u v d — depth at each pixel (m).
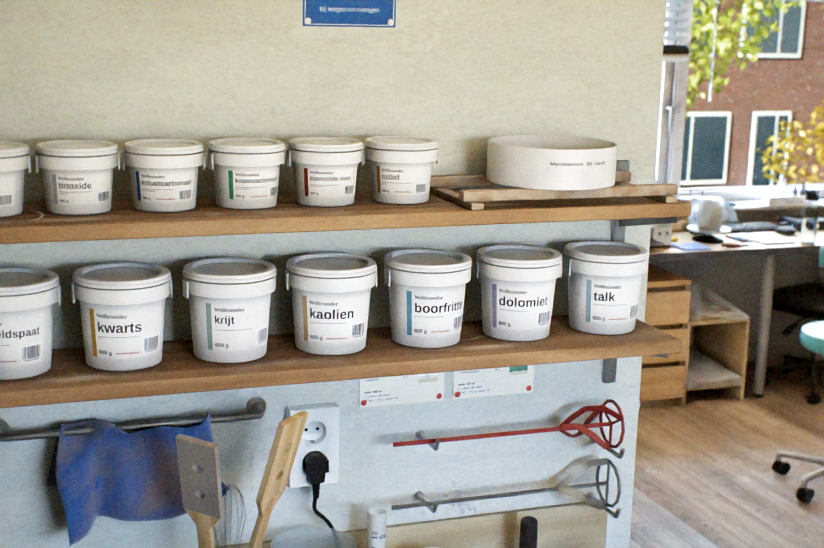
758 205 6.413
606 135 2.144
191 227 1.722
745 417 5.780
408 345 1.948
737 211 6.484
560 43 2.080
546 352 1.951
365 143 1.902
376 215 1.810
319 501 2.106
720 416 5.784
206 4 1.874
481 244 2.108
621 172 2.113
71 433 1.888
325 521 2.077
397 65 1.994
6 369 1.730
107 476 1.917
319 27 1.939
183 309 1.959
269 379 1.806
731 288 6.566
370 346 1.947
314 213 1.802
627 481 2.306
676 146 6.342
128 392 1.741
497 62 2.050
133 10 1.841
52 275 1.772
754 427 5.648
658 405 5.888
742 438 5.502
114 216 1.738
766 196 6.442
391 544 2.155
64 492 1.877
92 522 1.925
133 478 1.913
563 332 2.057
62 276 1.886
